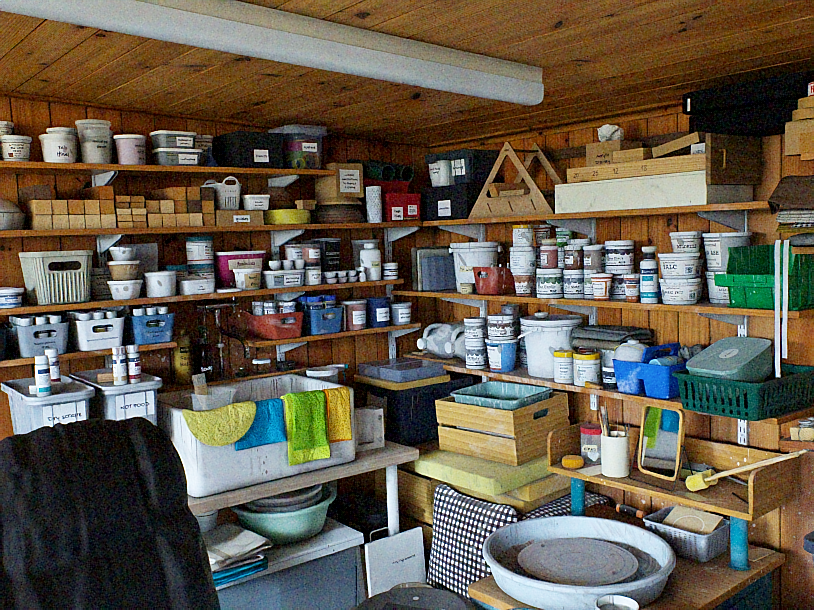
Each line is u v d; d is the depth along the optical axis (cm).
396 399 314.9
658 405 243.0
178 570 177.6
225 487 247.1
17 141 237.3
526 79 210.8
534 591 202.9
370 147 338.7
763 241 241.3
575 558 222.4
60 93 253.1
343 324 310.1
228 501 244.8
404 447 292.6
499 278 298.6
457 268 319.4
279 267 292.7
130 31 151.0
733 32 181.8
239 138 278.3
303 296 305.5
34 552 158.8
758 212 241.7
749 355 223.5
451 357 335.6
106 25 147.7
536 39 187.4
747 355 223.9
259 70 220.2
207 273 285.4
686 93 231.7
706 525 236.3
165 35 153.8
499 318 298.0
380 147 341.8
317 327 300.0
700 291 250.9
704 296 258.0
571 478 264.8
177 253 290.2
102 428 174.4
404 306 325.5
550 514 274.0
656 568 223.7
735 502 224.8
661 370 241.1
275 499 269.3
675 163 233.1
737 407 214.7
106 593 165.7
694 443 250.5
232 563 246.7
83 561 165.3
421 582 293.8
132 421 181.2
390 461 281.5
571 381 273.7
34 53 204.7
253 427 250.7
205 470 242.6
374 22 174.9
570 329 282.0
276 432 255.1
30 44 196.2
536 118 288.8
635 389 250.5
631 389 251.4
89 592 163.2
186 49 198.7
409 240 353.6
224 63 212.2
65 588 161.2
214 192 277.8
